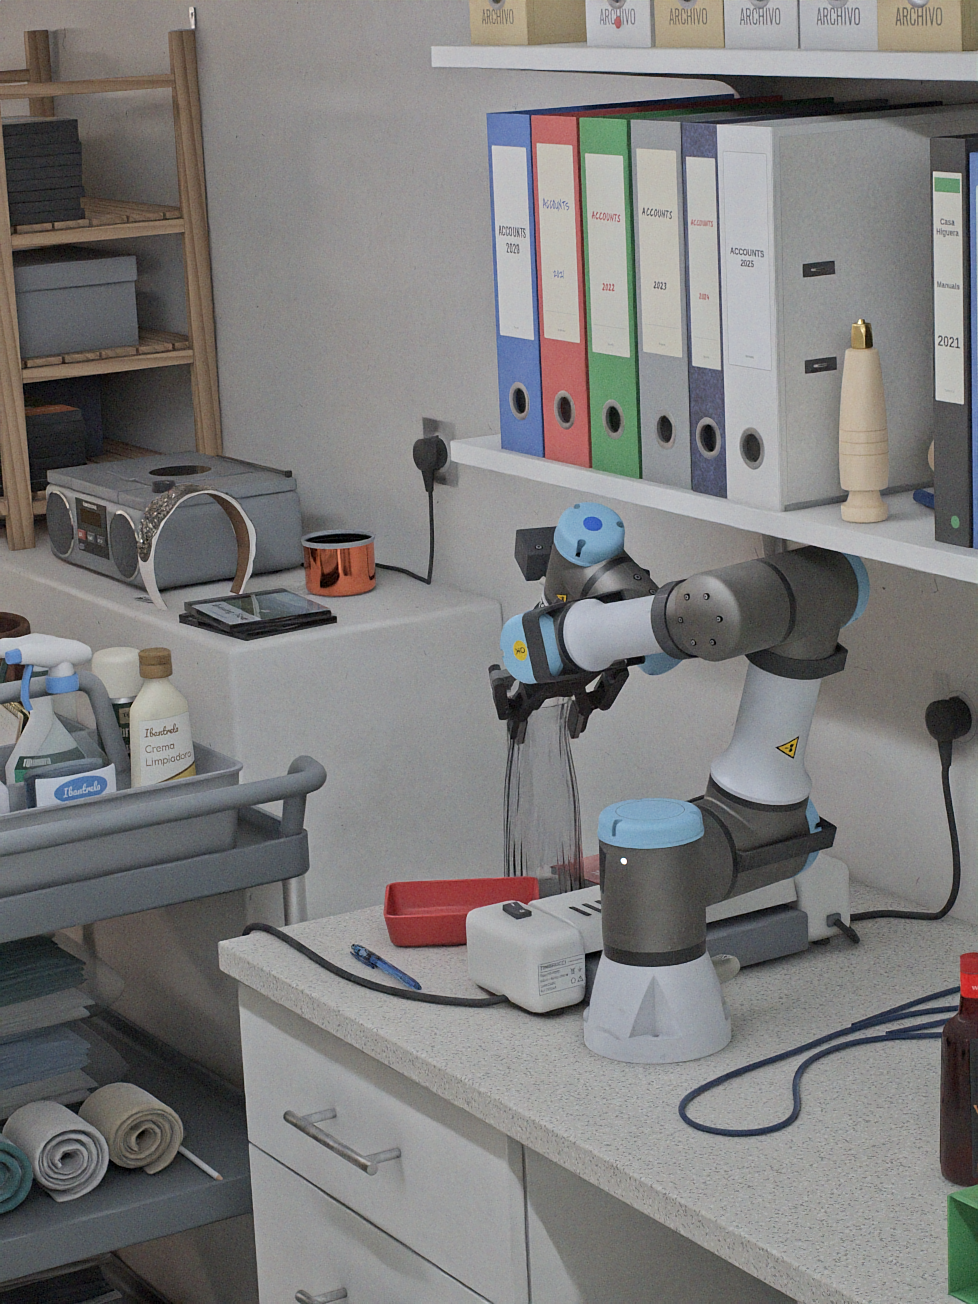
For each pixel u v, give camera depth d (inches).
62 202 156.98
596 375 108.79
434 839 141.17
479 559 142.19
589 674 105.34
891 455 102.42
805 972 110.41
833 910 112.73
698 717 128.73
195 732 138.19
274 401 157.45
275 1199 117.76
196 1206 127.22
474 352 139.61
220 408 162.96
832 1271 85.90
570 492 134.51
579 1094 99.85
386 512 149.12
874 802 119.18
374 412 148.55
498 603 140.88
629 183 105.18
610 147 105.74
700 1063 102.07
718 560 125.64
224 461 153.97
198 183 159.72
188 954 142.82
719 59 98.86
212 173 159.36
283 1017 114.52
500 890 118.53
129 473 151.27
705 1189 91.89
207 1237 146.25
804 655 101.58
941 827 115.84
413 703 139.28
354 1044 108.19
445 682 140.00
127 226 158.06
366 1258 111.75
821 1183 91.93
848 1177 92.27
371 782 138.83
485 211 136.84
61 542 152.73
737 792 103.82
